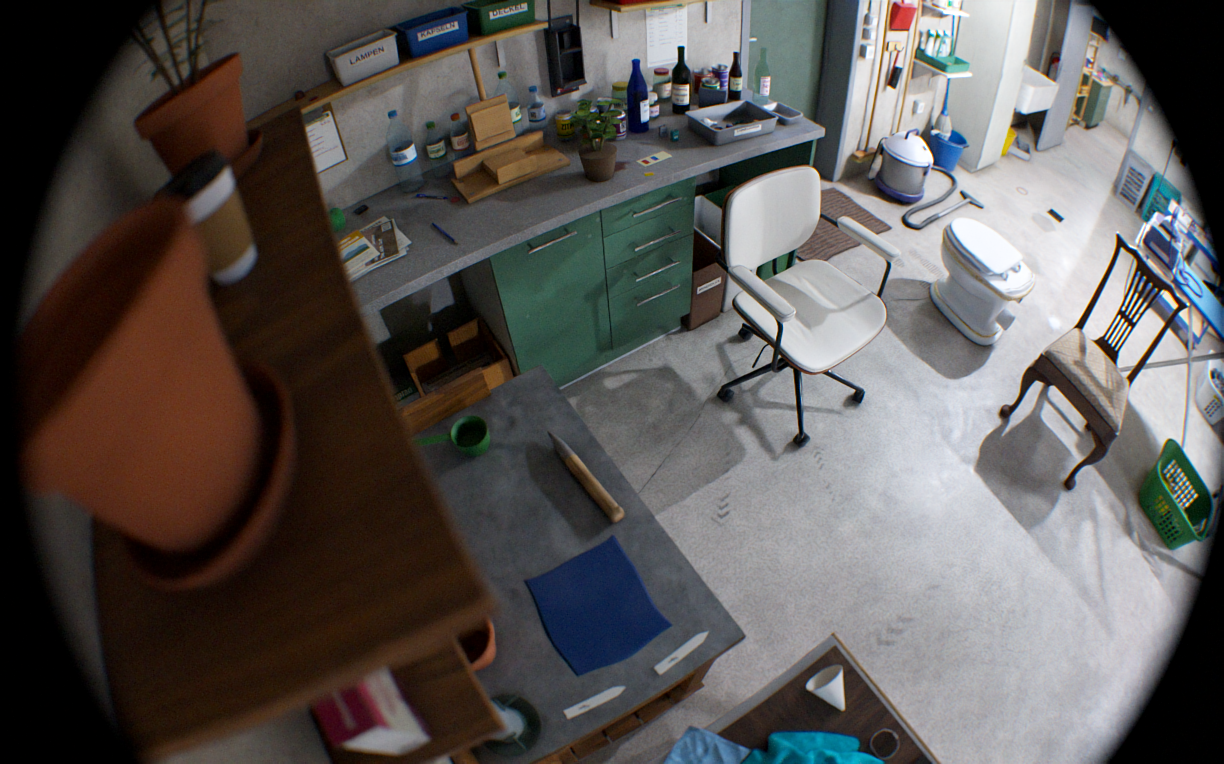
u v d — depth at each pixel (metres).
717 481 2.104
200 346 0.187
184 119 0.398
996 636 1.592
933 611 1.702
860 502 2.004
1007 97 2.992
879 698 0.837
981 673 1.516
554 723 0.861
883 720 0.806
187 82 0.450
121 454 0.146
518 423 1.256
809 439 2.156
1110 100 4.959
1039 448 2.061
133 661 0.186
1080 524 1.798
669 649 0.940
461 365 2.349
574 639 0.959
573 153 1.887
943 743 1.384
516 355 2.018
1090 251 2.994
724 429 2.242
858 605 1.759
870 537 1.913
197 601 0.215
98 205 0.365
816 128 1.994
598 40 1.876
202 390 0.189
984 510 1.919
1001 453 2.069
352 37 1.365
